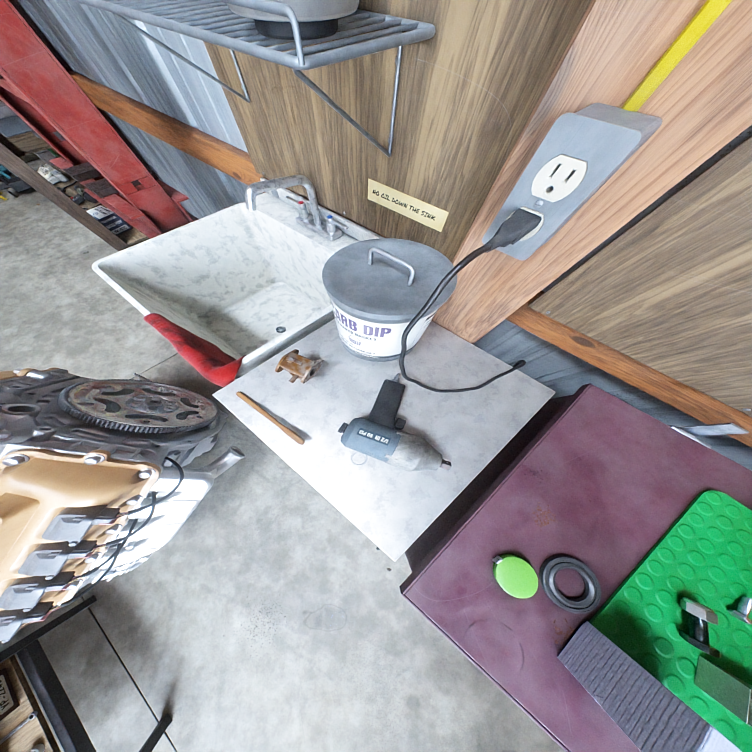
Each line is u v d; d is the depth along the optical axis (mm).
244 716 798
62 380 752
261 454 1158
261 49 207
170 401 878
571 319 405
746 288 252
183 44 500
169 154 973
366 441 319
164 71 608
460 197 359
